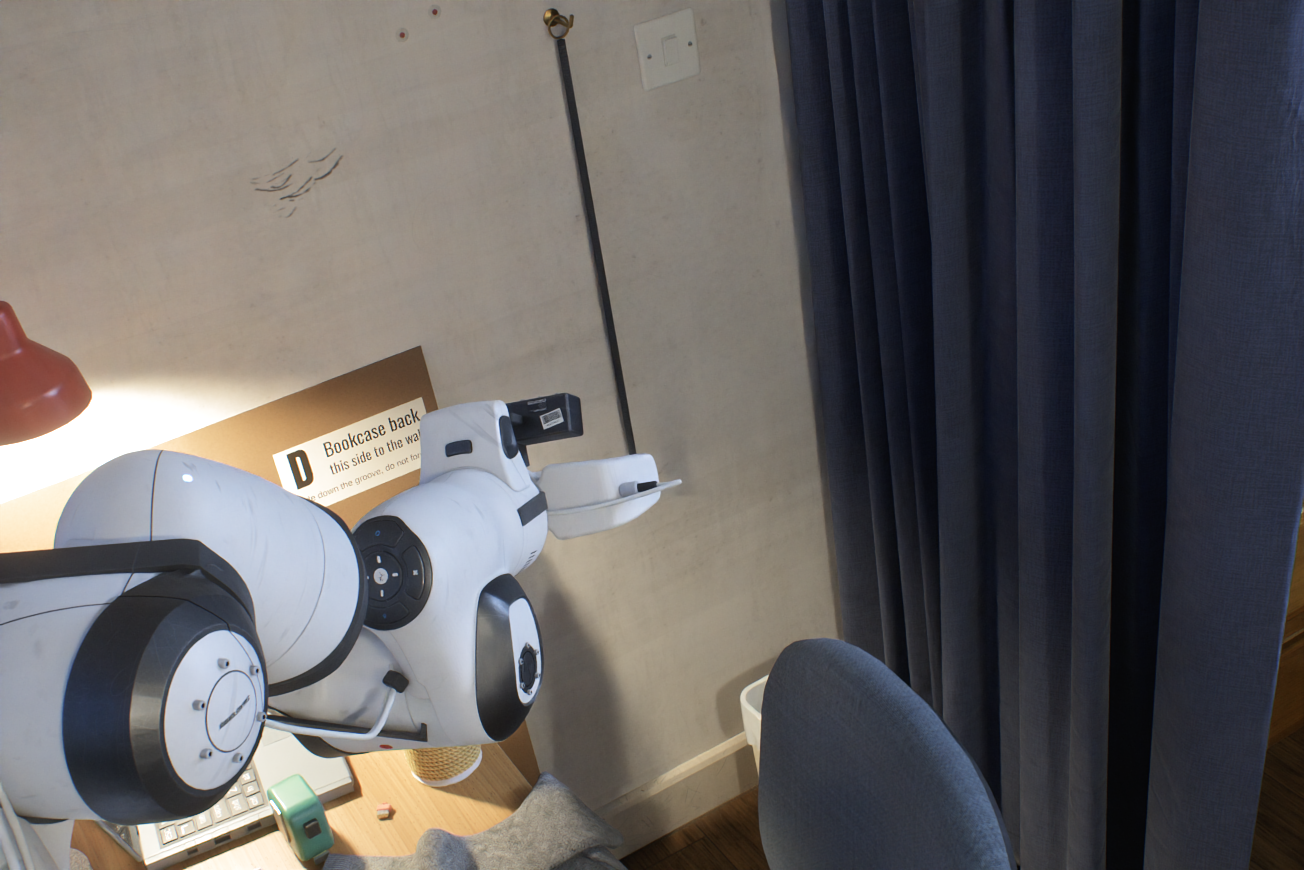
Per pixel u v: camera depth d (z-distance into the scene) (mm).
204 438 1860
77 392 1553
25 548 1793
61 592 677
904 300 2045
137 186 1714
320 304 1877
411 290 1932
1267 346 1508
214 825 1555
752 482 2342
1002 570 2070
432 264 1934
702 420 2248
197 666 656
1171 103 1589
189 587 686
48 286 1705
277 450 1910
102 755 637
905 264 2021
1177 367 1592
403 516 998
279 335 1865
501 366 2040
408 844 1516
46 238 1685
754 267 2192
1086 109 1544
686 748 2483
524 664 1052
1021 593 1954
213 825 1556
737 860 2439
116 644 646
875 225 2038
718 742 2515
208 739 658
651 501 1192
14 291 1689
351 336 1914
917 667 2418
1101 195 1590
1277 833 2335
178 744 648
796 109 2055
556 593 2229
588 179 1979
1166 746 1808
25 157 1644
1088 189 1584
